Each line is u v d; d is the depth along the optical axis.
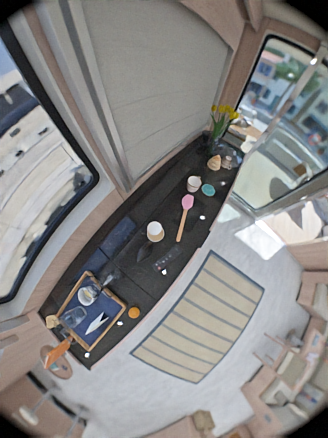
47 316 0.335
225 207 1.527
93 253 0.484
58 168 1.734
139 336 0.926
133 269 0.465
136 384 0.596
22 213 1.367
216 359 0.745
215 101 0.526
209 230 0.529
